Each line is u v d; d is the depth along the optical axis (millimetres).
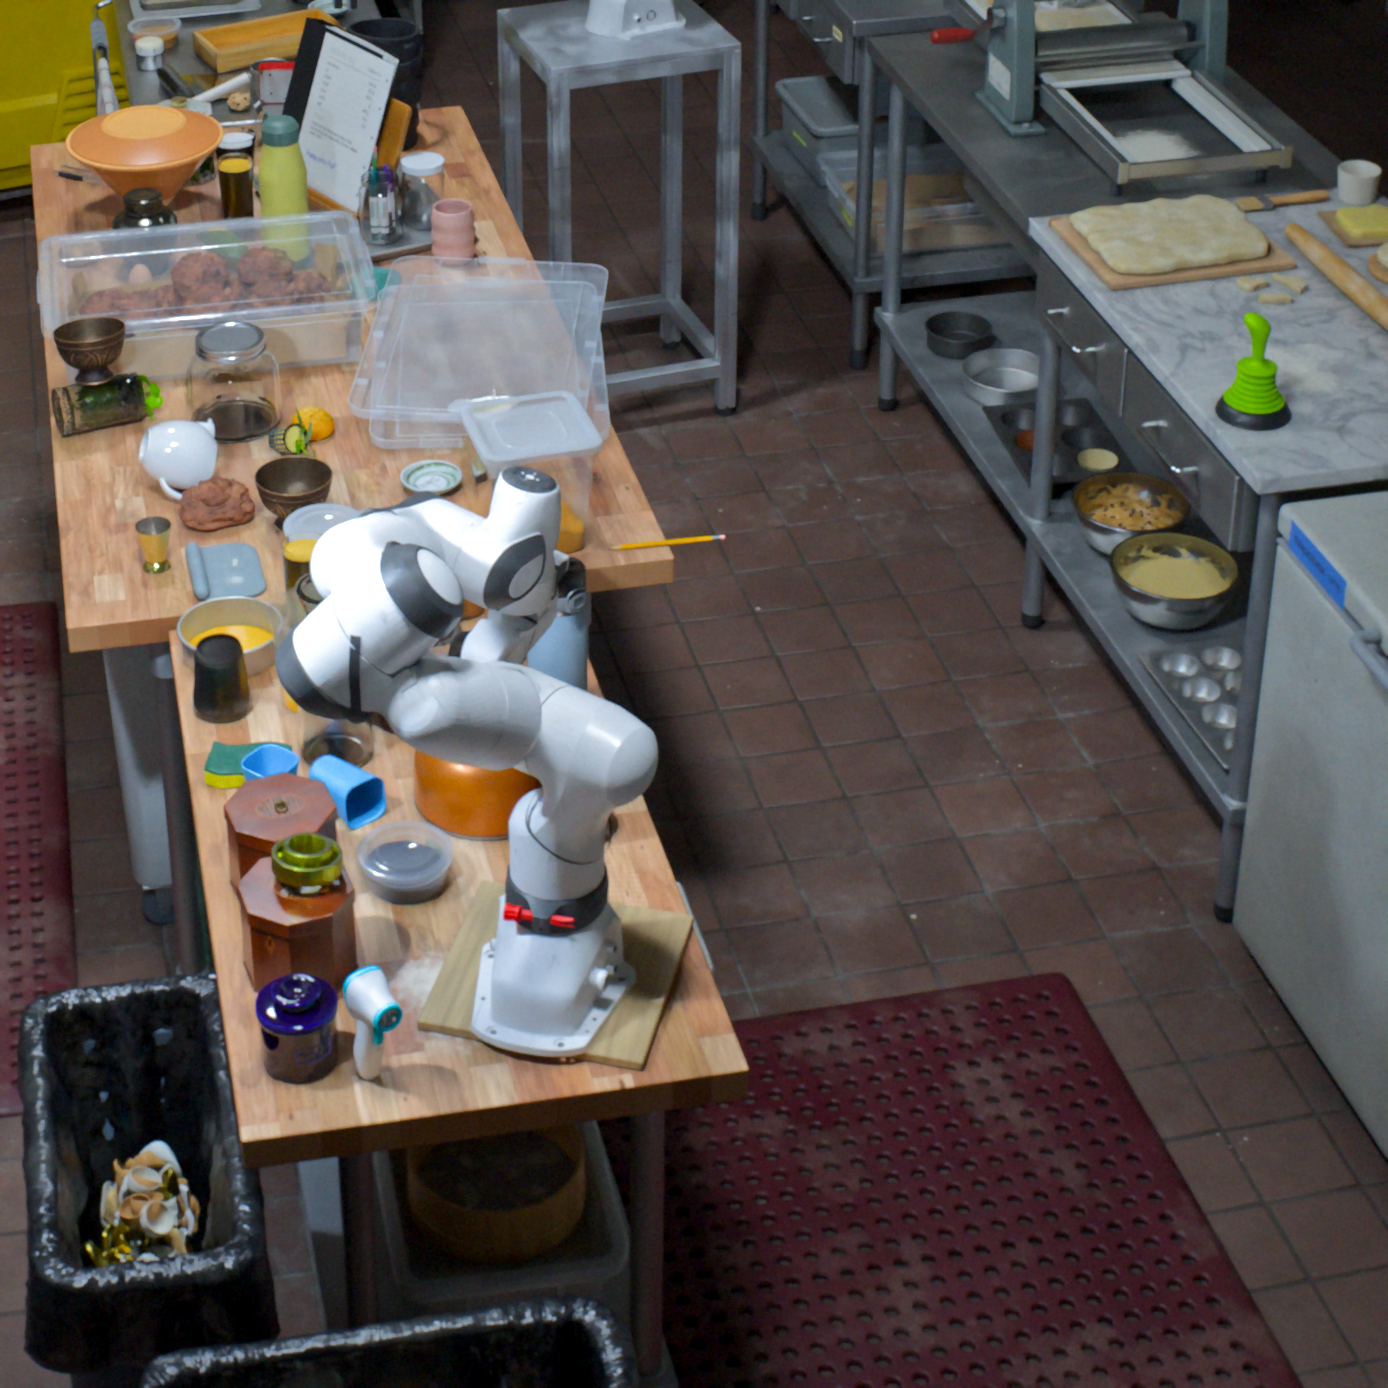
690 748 5129
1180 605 4902
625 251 7148
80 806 5026
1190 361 4556
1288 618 4205
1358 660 3977
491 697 2870
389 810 3521
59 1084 3245
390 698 2844
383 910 3336
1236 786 4491
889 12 6138
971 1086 4251
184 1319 2946
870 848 4834
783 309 6810
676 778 5044
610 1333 2837
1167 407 4550
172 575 4027
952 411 5776
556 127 5896
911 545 5767
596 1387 2862
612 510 4157
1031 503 5348
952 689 5274
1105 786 4974
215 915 3337
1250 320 4312
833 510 5908
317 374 4598
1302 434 4316
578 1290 3444
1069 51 5502
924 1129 4181
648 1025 3109
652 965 3204
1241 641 4886
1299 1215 3986
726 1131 4182
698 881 4766
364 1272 3272
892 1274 3901
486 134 7908
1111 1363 3732
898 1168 4095
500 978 3095
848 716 5204
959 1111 4201
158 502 4224
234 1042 3126
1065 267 4939
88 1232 3315
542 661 3592
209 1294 2932
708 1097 3064
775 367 6525
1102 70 5525
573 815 3031
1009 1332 3792
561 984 3076
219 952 3273
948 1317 3822
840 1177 4083
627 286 6958
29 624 5575
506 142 6279
